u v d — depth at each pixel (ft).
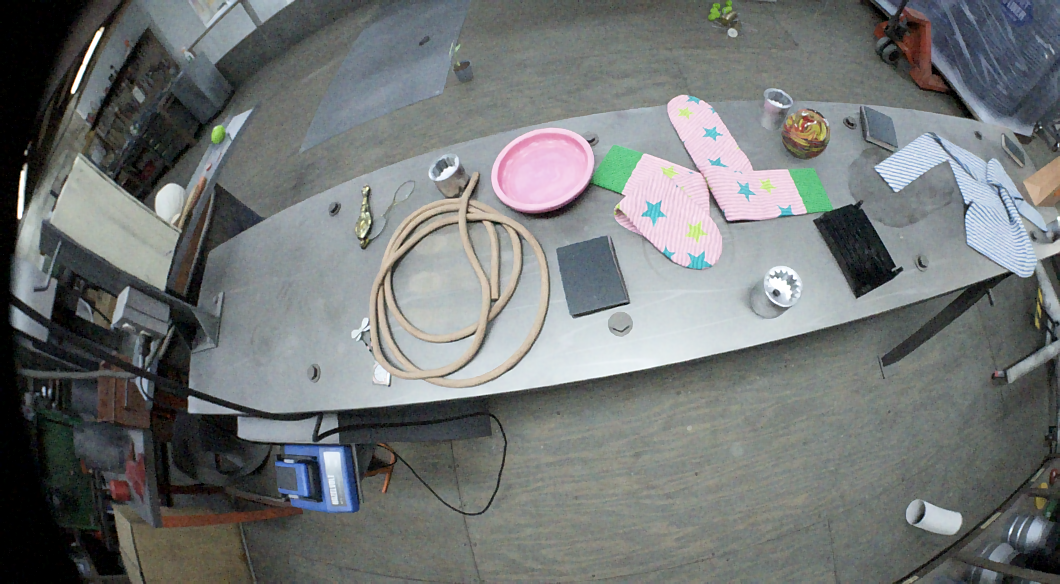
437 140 5.049
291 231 1.287
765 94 1.400
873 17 7.397
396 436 1.938
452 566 3.042
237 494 2.771
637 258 1.267
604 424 3.735
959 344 4.108
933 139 1.585
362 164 4.919
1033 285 4.530
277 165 5.047
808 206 1.355
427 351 1.129
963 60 5.326
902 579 2.987
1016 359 4.022
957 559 2.633
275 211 4.619
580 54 5.801
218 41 5.250
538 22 6.283
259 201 4.721
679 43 5.994
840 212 1.320
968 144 1.637
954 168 1.525
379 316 1.134
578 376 1.125
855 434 3.714
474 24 6.379
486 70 5.674
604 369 1.136
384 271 1.169
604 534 3.318
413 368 1.080
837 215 1.313
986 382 3.903
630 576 3.151
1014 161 1.659
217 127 1.454
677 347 1.166
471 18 6.506
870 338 4.123
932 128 1.640
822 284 1.256
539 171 1.355
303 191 4.758
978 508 3.236
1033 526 2.299
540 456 3.586
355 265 1.231
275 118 5.689
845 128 1.553
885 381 3.933
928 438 3.661
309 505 1.384
